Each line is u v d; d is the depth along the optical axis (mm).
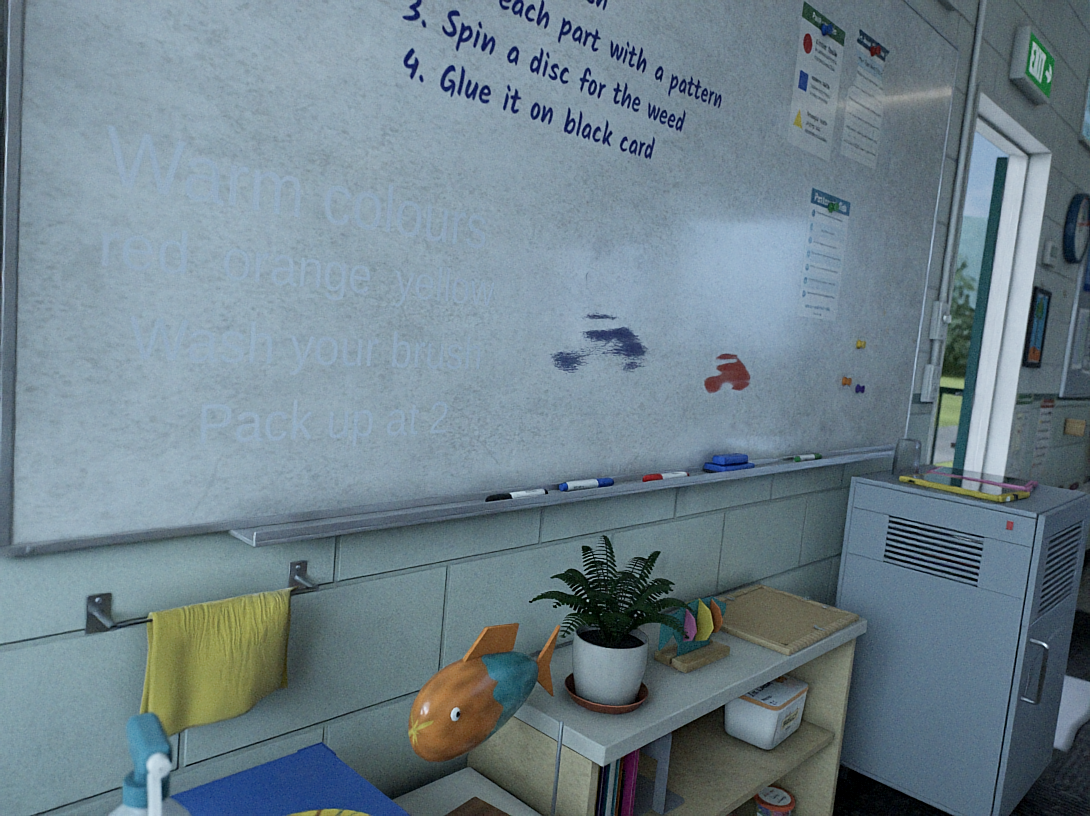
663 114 1474
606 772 1303
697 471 1711
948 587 1961
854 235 2096
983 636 1909
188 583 974
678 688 1360
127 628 930
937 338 2591
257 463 1002
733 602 1802
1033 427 3694
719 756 1684
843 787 2197
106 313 857
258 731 1068
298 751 1031
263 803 917
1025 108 2991
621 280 1453
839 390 2157
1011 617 1868
